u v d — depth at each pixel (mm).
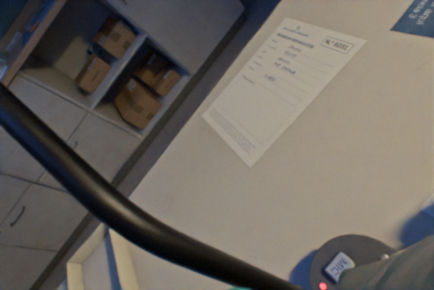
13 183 1457
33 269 1802
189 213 373
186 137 448
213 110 432
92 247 465
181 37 1544
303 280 250
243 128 376
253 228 303
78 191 61
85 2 1624
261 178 324
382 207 235
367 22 324
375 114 272
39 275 1853
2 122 65
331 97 311
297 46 377
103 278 424
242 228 312
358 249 217
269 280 83
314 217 267
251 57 430
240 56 449
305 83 342
